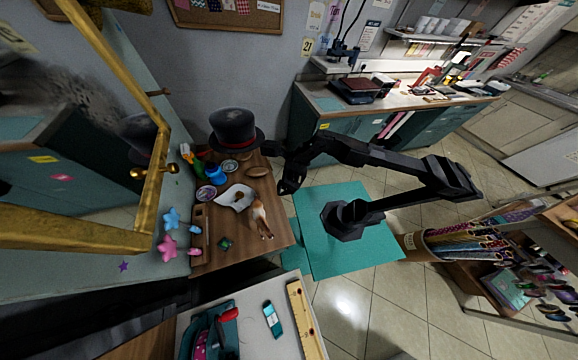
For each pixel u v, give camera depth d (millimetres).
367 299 1164
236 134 621
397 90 1512
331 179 1849
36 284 167
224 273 1025
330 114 1107
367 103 1270
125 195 208
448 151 2443
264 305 428
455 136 2744
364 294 1182
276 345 386
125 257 277
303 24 1077
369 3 1087
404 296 1199
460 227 909
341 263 567
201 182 719
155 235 366
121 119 233
